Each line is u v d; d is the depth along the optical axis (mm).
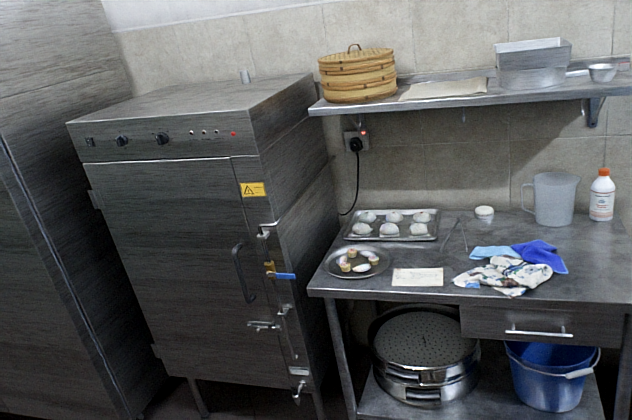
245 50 1981
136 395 2134
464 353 1940
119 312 2049
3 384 2164
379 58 1628
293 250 1696
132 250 1801
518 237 1766
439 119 1893
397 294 1564
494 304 1482
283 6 1866
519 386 1824
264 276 1681
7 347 2020
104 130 1585
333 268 1741
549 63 1473
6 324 1946
